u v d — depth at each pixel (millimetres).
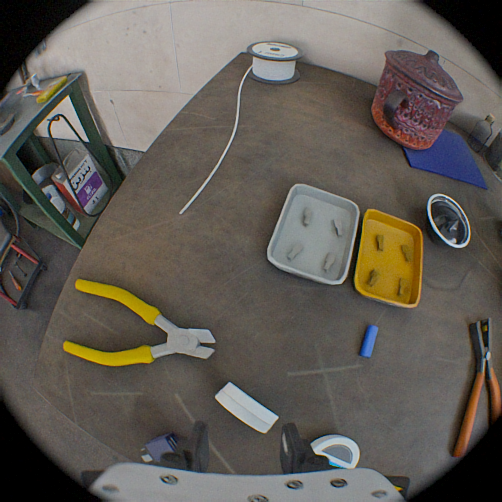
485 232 302
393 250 278
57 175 817
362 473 61
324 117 376
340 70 464
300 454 98
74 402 193
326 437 188
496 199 337
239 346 234
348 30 368
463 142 389
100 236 276
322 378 222
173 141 342
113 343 227
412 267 267
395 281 262
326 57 447
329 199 292
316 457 96
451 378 214
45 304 1049
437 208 275
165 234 280
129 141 913
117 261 264
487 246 291
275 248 271
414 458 174
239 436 196
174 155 330
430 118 276
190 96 657
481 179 346
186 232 282
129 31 468
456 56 294
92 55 547
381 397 212
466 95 357
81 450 742
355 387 218
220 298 253
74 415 186
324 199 295
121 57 555
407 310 251
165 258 268
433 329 241
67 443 742
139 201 297
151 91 667
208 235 281
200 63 548
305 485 59
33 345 944
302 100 394
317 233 283
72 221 967
